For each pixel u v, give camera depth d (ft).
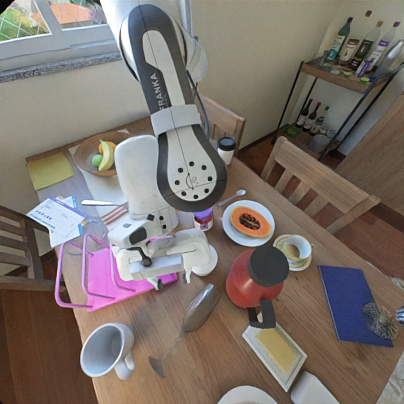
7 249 3.564
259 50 4.081
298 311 1.621
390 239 4.741
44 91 2.408
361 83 4.057
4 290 3.945
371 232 4.845
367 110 5.121
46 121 2.615
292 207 2.264
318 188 2.155
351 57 4.960
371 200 1.775
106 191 2.362
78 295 1.671
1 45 2.021
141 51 0.678
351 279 1.752
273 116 6.312
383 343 1.484
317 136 5.674
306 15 4.280
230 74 4.015
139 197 0.992
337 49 4.777
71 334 3.515
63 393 3.081
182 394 1.321
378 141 4.332
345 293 1.681
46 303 3.806
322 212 5.185
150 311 1.604
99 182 2.448
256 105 5.315
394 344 1.511
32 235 2.742
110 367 1.149
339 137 6.137
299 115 6.663
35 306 3.777
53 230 2.025
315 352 1.465
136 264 1.004
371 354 1.470
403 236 4.796
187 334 1.514
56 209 2.184
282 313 1.610
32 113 2.478
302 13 4.170
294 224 2.126
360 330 1.526
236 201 2.304
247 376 1.378
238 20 3.356
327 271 1.790
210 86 3.898
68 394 3.075
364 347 1.493
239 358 1.433
